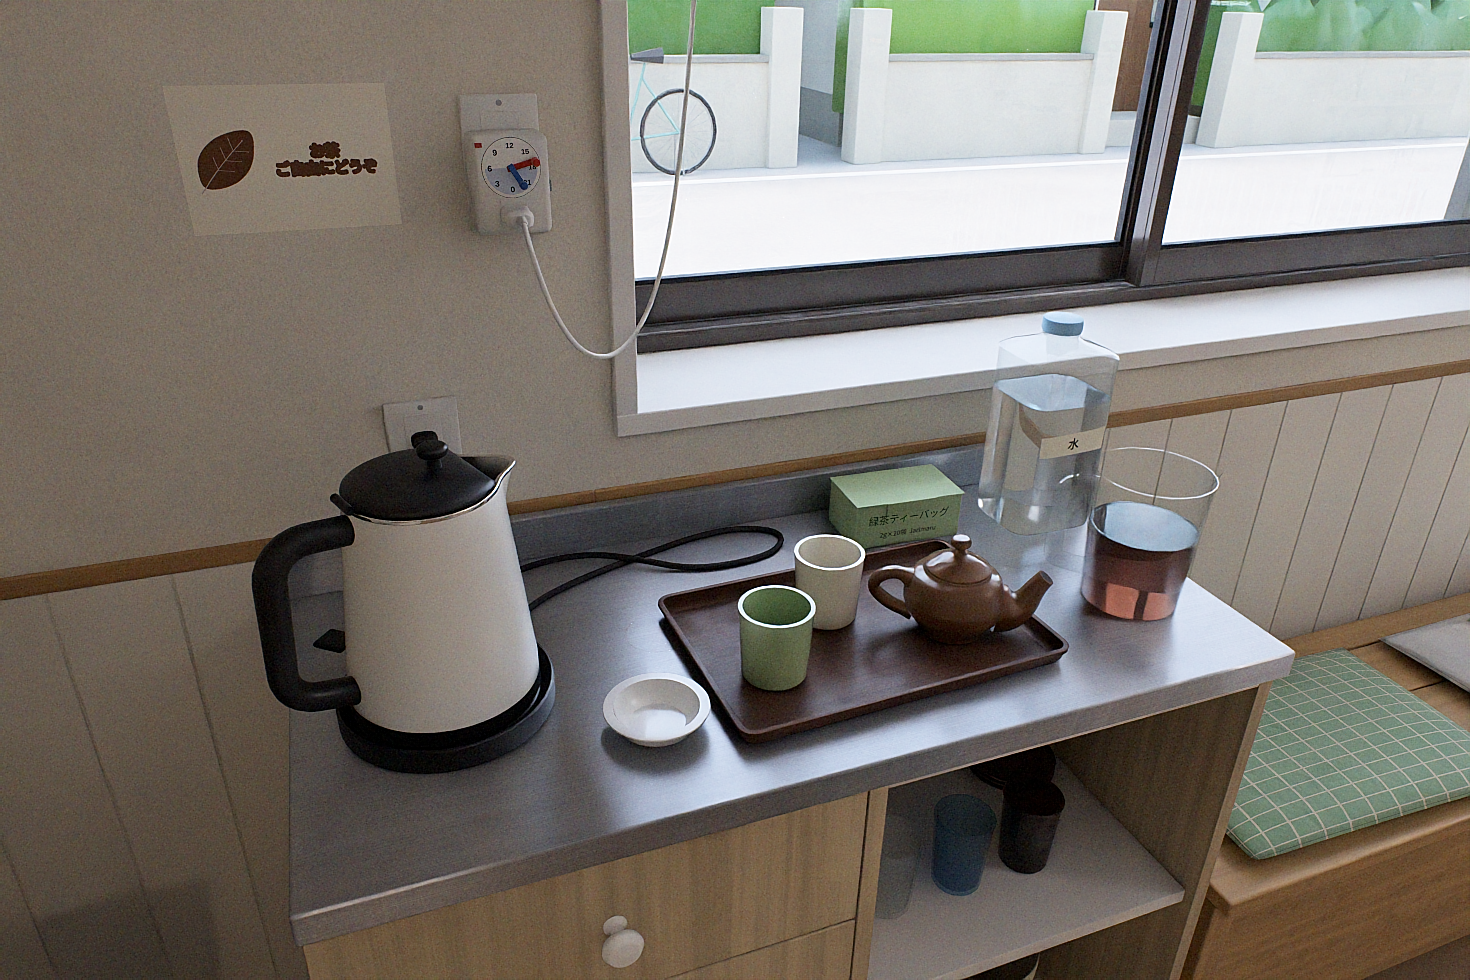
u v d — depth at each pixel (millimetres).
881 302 1415
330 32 853
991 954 1076
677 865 824
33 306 859
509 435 1064
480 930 776
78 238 850
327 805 781
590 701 899
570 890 793
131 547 973
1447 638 1621
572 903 800
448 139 921
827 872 896
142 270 877
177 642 1027
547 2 903
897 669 946
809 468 1216
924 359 1268
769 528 1171
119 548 969
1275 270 1598
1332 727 1401
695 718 847
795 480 1195
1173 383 1379
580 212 992
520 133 903
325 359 964
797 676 908
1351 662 1559
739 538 1163
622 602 1040
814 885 898
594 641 979
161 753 1072
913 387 1211
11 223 829
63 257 852
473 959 787
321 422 987
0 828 1043
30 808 1045
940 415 1258
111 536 962
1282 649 991
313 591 1036
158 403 927
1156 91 1420
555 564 1103
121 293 879
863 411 1214
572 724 871
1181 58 1365
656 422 1106
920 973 1054
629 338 985
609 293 1033
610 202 986
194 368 925
